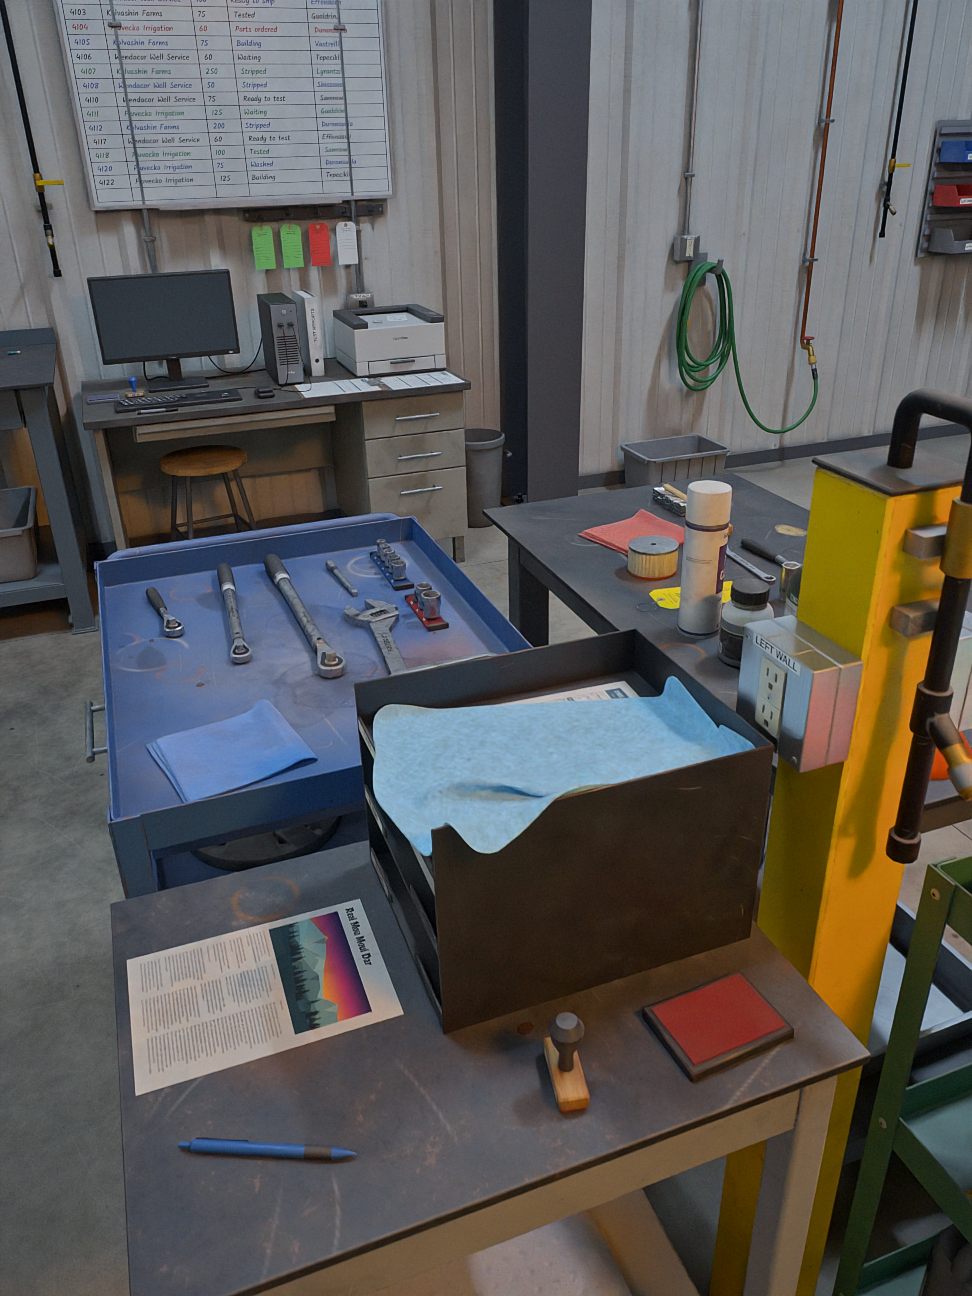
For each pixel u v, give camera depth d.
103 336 3.611
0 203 3.596
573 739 0.997
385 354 3.813
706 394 4.980
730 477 2.268
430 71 3.903
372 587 1.776
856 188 4.780
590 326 4.607
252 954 0.989
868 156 4.753
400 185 4.057
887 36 4.537
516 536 1.961
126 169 3.655
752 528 1.972
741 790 0.901
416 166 4.048
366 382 3.738
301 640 1.593
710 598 1.515
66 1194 1.659
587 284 4.515
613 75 4.176
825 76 4.511
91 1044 1.936
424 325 3.820
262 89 3.704
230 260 3.946
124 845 1.108
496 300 4.389
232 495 4.040
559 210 3.952
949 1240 1.183
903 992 1.073
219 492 4.313
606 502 2.132
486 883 0.837
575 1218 1.317
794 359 5.079
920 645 0.878
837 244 4.892
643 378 4.817
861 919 1.017
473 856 0.820
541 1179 0.771
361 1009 0.924
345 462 4.120
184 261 3.889
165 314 3.654
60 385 3.915
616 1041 0.885
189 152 3.704
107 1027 1.972
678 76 4.275
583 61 3.740
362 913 1.039
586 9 3.664
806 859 0.998
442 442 3.828
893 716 0.905
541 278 4.047
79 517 4.007
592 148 4.271
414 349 3.845
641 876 0.901
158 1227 0.742
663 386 4.874
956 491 0.817
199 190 3.768
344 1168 0.781
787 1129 0.898
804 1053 0.870
